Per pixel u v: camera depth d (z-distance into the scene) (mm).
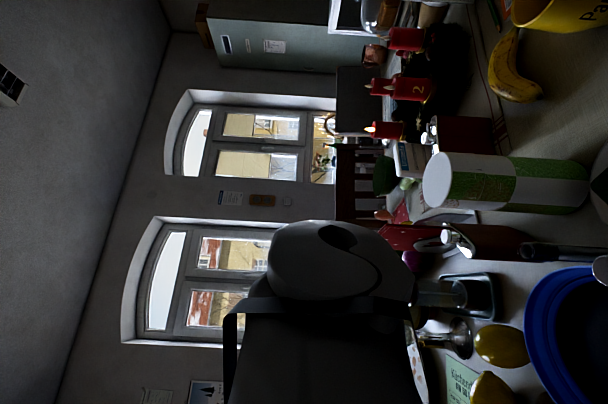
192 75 3143
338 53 2936
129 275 2401
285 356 89
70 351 2152
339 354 87
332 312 96
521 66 448
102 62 2269
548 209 343
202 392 2089
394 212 982
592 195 308
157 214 2564
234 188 2682
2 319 1626
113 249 2440
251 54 3002
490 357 390
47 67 1793
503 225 463
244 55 3019
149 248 2655
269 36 2786
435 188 358
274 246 143
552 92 389
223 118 3209
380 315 100
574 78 358
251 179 2722
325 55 2968
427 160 675
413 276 121
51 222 1904
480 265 512
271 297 113
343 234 183
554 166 333
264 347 97
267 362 90
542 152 398
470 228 419
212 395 2085
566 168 332
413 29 645
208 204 2616
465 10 620
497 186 325
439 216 549
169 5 3072
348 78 1434
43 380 1931
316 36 2761
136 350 2176
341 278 116
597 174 304
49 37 1792
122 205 2582
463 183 324
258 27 2700
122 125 2576
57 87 1875
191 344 2280
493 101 506
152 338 2413
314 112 3306
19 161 1658
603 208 296
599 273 206
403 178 872
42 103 1777
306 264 126
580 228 337
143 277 2586
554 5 286
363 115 1357
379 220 1082
